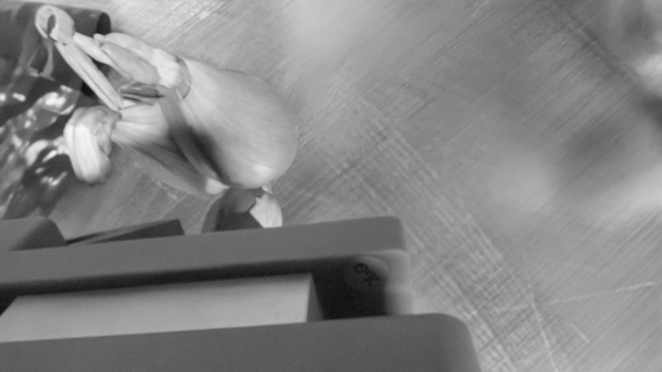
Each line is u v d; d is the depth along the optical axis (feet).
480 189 0.727
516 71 0.770
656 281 0.677
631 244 0.692
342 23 0.813
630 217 0.701
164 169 0.396
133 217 0.755
